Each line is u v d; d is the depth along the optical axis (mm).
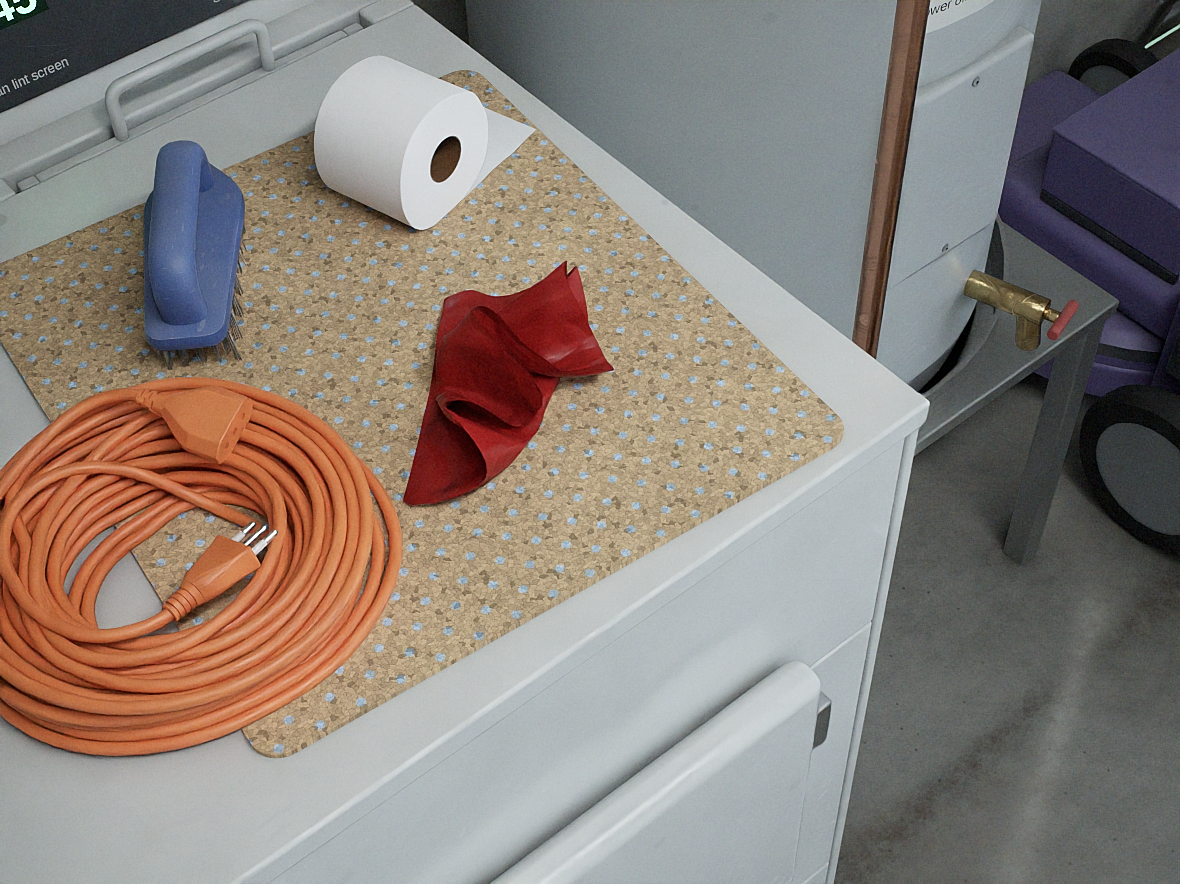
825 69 1238
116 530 920
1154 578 2013
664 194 1345
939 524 2075
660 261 1058
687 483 940
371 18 1241
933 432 1603
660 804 1007
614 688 943
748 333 1015
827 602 1071
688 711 1031
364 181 1050
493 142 1136
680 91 1263
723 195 1331
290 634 838
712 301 1033
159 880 796
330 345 1018
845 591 1080
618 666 929
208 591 850
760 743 1046
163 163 1002
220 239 1027
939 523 2076
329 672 859
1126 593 2000
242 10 1224
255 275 1059
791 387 985
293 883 837
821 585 1048
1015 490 2106
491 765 901
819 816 1325
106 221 1096
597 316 1028
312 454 914
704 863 1112
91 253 1077
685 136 1294
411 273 1057
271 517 897
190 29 1206
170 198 980
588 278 1050
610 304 1034
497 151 1130
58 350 1021
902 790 1838
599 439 963
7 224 1103
